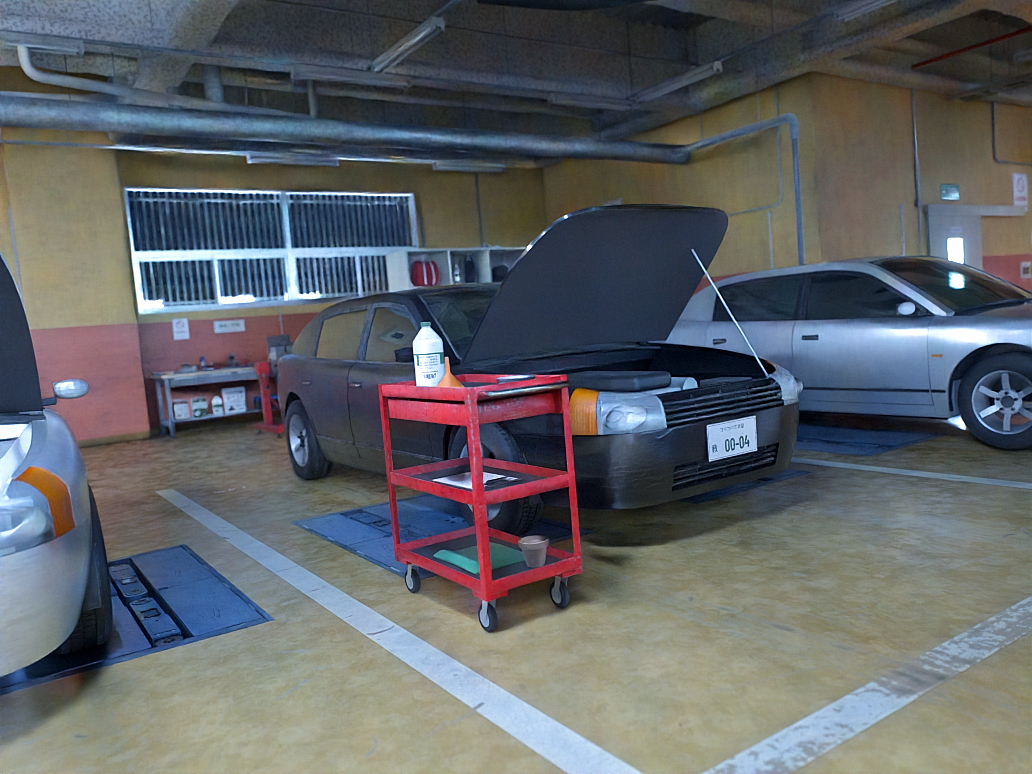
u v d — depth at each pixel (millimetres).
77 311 9943
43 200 9718
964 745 1893
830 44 9014
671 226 4180
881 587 2954
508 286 3927
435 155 12760
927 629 2556
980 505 3938
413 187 12844
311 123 8045
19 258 9593
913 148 10913
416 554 3170
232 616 3236
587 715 2188
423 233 12959
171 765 2109
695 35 10264
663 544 3733
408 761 2030
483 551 2731
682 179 11543
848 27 8949
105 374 10129
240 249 11374
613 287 4412
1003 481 4369
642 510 4410
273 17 7784
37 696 2620
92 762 2160
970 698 2106
